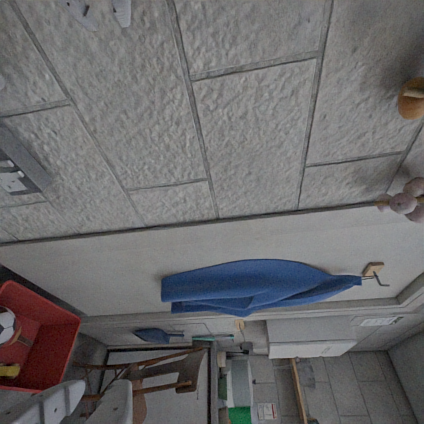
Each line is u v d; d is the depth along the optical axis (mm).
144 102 442
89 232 752
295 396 1981
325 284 974
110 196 630
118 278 1065
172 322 1411
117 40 370
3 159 480
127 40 370
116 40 370
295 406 1940
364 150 522
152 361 1462
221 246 866
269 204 653
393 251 893
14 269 1001
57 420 89
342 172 568
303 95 433
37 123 474
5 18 350
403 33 363
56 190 613
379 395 1894
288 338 1316
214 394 1572
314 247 872
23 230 744
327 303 1274
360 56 386
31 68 400
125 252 898
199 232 726
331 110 454
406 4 338
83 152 526
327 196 630
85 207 663
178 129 484
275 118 466
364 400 1893
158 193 621
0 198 636
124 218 699
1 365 1080
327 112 457
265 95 433
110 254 909
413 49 379
